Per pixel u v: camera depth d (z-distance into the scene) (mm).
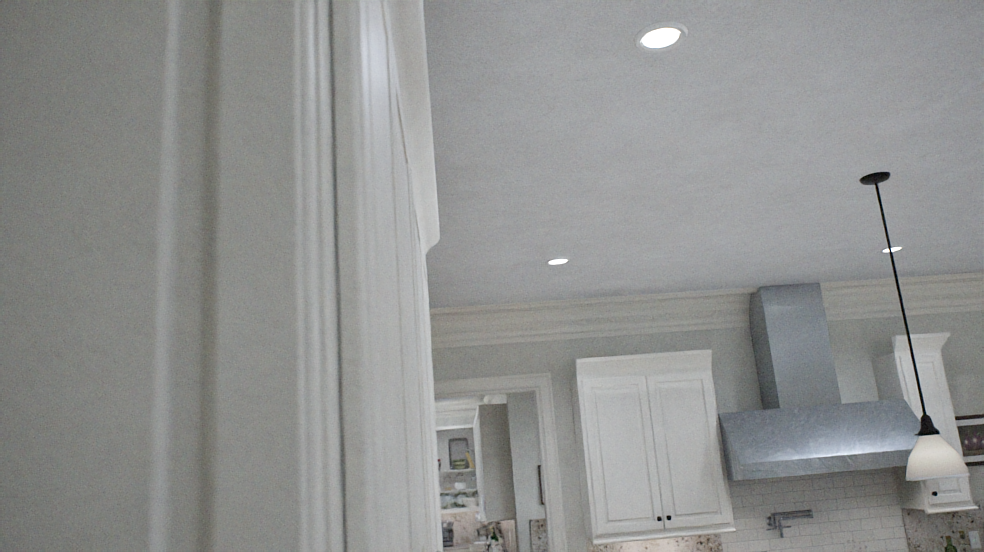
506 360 5562
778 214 3860
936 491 5113
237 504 400
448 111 2501
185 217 447
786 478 5438
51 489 398
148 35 466
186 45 474
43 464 401
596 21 2062
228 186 443
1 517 393
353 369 480
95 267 429
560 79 2353
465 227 3672
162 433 412
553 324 5588
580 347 5613
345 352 482
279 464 406
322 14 507
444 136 2681
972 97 2701
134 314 423
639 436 5134
